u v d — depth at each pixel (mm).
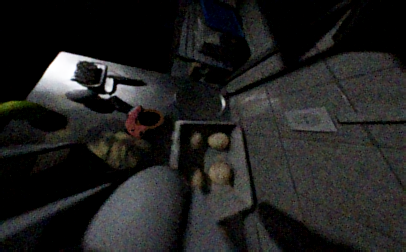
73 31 1169
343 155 205
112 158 301
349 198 192
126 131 291
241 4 613
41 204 207
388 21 177
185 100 444
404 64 166
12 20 988
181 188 61
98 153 293
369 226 171
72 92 271
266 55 385
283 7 367
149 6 1804
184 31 483
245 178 348
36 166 185
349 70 214
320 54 260
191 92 471
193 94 471
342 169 204
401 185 155
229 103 574
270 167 326
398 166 158
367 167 180
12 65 880
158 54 1515
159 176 63
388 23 180
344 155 204
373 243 166
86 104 322
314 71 264
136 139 340
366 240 171
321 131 237
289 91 310
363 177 182
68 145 249
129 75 406
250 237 351
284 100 318
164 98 429
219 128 471
